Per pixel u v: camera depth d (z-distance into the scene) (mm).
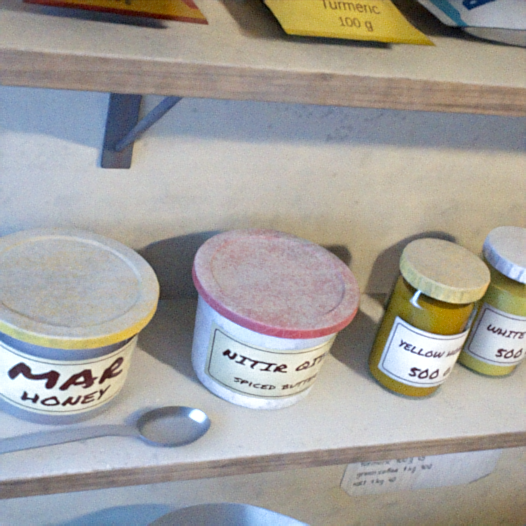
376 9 570
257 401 749
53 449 677
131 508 1021
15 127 708
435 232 913
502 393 846
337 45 569
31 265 689
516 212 931
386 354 794
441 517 1230
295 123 785
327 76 531
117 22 522
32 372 658
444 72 570
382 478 1132
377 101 552
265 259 764
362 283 924
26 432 685
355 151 823
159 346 797
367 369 832
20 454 667
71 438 669
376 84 544
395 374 795
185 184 787
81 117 720
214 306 704
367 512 1170
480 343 839
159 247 819
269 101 529
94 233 739
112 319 658
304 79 527
